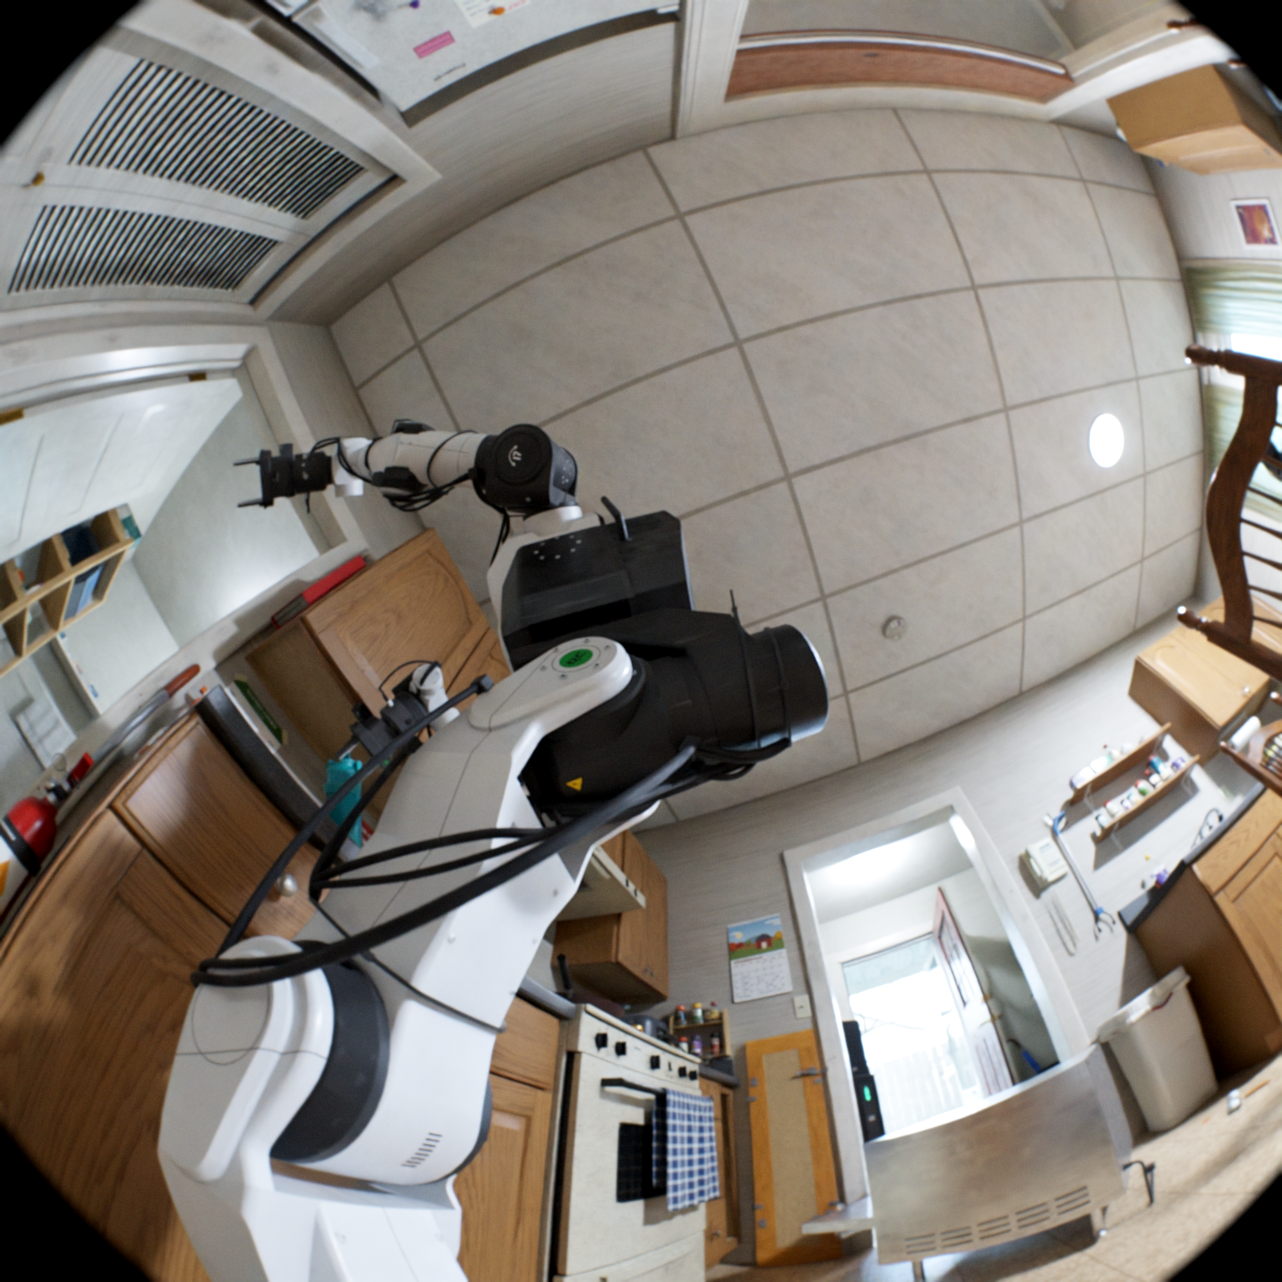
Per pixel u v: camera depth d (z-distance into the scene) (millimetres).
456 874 245
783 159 1182
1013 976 2213
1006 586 2081
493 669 1622
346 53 237
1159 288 1087
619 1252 341
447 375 1643
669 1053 985
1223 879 584
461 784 293
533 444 572
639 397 1720
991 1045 1571
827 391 1688
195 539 1800
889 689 2388
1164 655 1641
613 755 361
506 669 1727
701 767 378
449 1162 132
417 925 132
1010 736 2243
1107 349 1389
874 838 2212
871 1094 1668
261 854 375
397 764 305
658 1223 473
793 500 1914
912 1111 3429
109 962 134
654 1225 460
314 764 1043
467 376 1651
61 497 633
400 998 169
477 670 1516
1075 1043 805
